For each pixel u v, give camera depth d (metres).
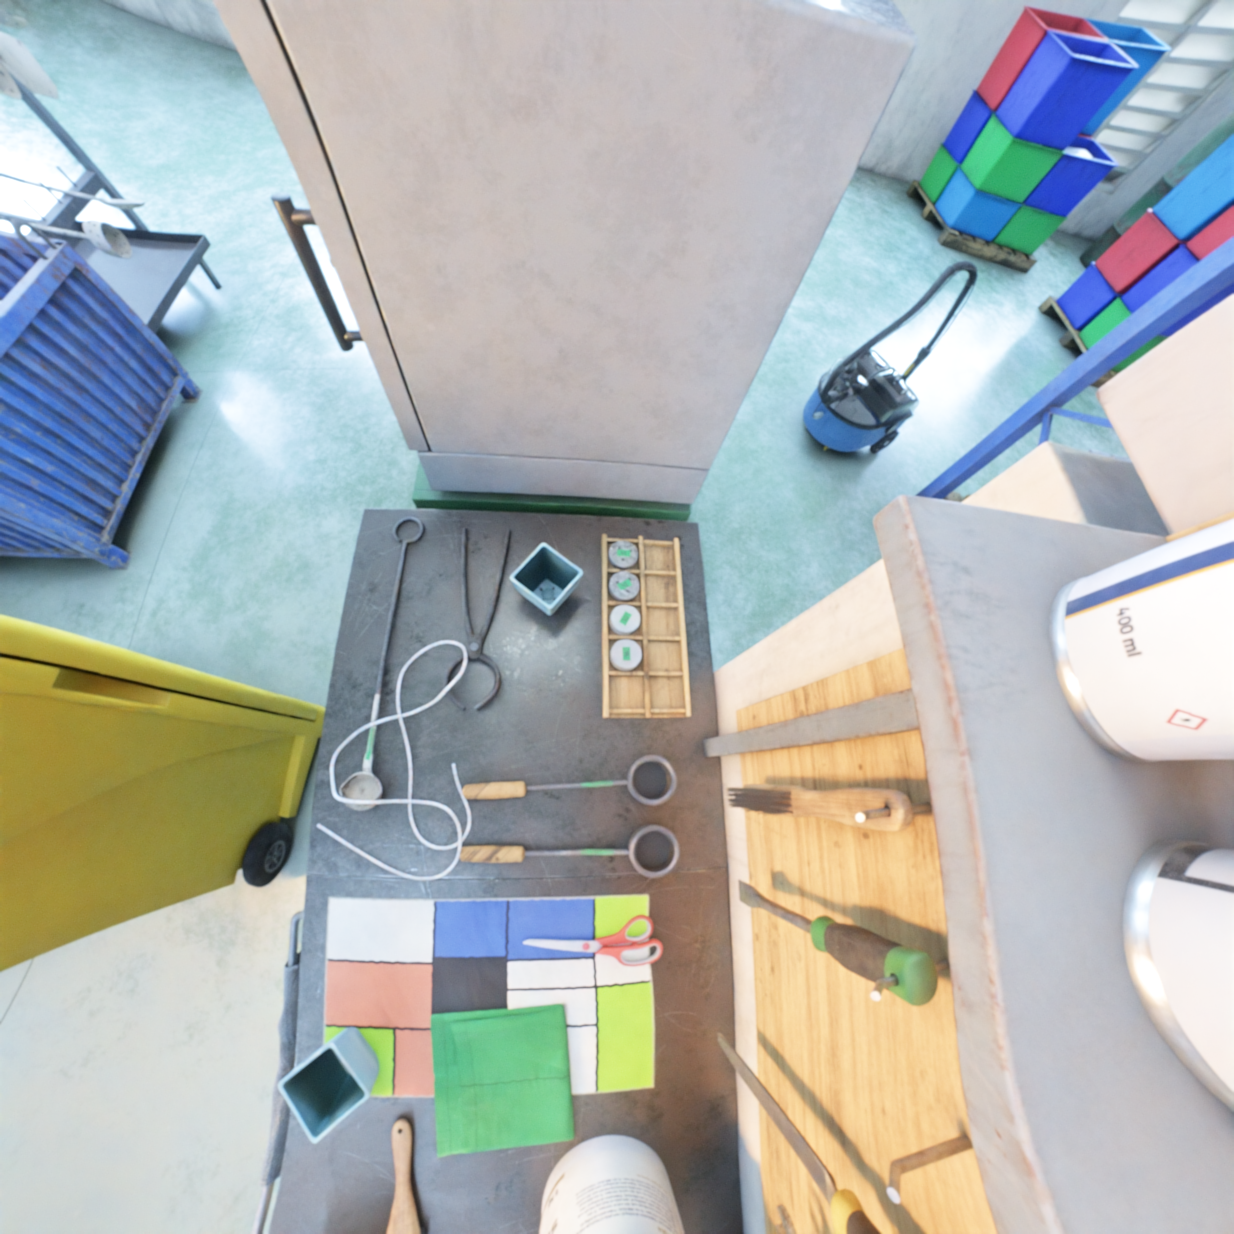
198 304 1.929
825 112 0.310
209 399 1.747
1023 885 0.094
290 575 1.545
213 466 1.643
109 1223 0.920
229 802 1.001
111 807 0.674
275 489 1.648
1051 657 0.118
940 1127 0.228
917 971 0.228
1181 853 0.096
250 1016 1.083
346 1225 0.452
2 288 1.276
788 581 1.826
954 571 0.122
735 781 0.667
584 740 0.710
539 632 0.758
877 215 3.239
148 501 1.553
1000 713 0.109
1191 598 0.084
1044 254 3.646
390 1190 0.468
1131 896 0.095
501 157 0.343
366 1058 0.483
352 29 0.265
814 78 0.291
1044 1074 0.080
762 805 0.413
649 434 0.717
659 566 0.824
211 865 0.947
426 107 0.304
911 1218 0.244
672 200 0.384
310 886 0.582
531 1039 0.550
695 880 0.662
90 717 0.610
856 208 3.217
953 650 0.113
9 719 0.503
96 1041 1.007
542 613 0.770
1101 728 0.108
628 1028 0.578
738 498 1.930
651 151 0.343
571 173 0.359
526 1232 0.472
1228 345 0.140
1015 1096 0.078
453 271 0.446
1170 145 3.403
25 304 1.091
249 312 1.948
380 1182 0.469
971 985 0.092
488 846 0.624
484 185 0.365
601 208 0.391
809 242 0.418
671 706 0.741
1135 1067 0.083
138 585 1.442
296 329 1.941
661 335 0.539
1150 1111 0.080
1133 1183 0.076
